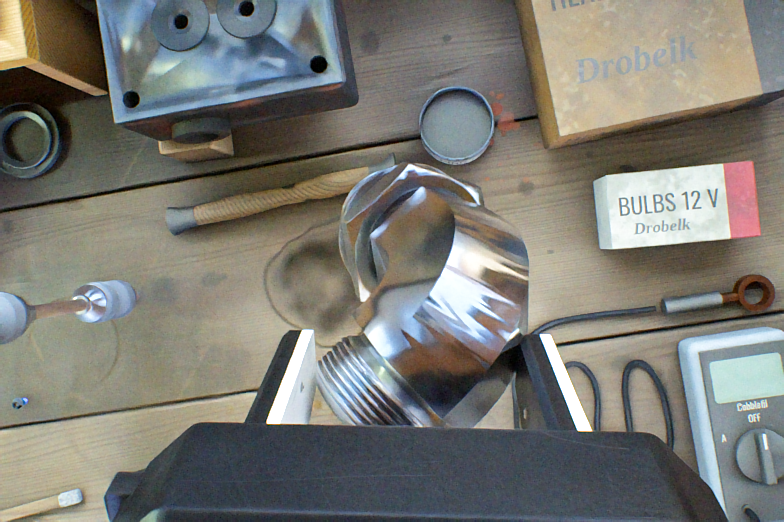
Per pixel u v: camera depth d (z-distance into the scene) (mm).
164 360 591
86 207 598
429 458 119
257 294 585
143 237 594
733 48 483
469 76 573
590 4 492
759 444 506
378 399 168
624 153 562
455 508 109
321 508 109
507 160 569
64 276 599
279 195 562
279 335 583
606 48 490
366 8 581
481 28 573
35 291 601
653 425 557
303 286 582
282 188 564
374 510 108
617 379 560
